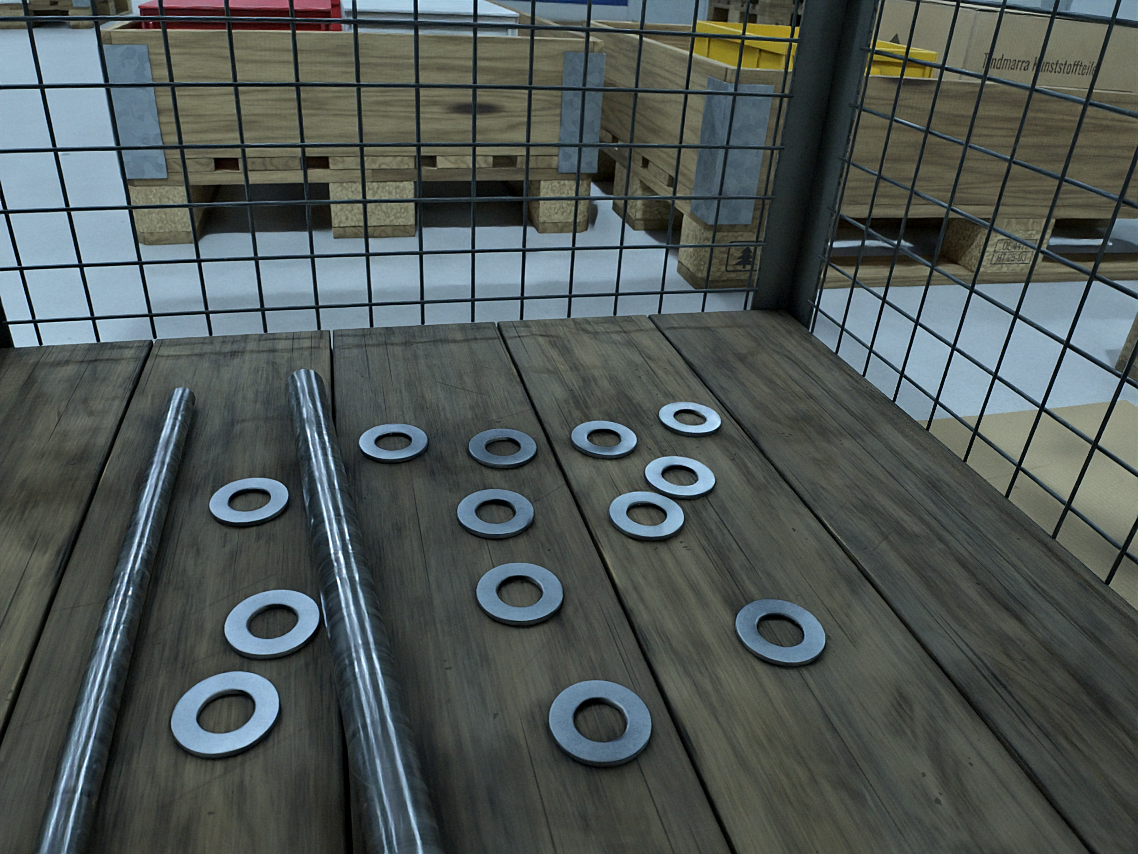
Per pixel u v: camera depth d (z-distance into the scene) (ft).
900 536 1.826
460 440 2.069
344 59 4.252
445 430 2.106
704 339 2.698
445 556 1.679
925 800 1.238
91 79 9.356
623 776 1.252
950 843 1.175
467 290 4.143
